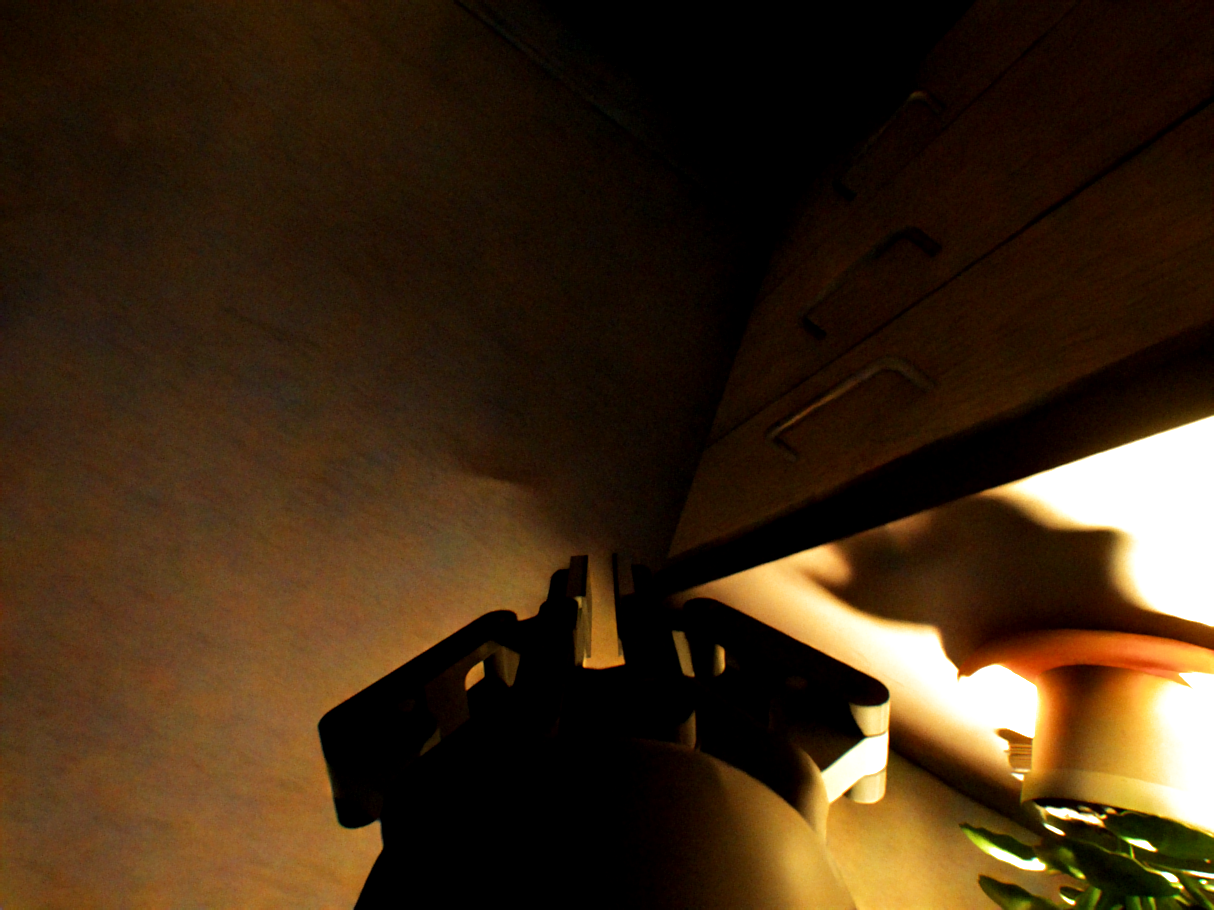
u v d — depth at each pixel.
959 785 0.635
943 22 0.790
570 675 0.127
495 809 0.065
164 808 0.375
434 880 0.059
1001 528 0.288
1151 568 0.270
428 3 0.850
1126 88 0.339
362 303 0.594
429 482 0.546
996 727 0.477
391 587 0.492
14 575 0.390
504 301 0.678
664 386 0.736
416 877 0.061
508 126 0.814
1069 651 0.312
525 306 0.689
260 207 0.588
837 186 0.674
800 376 0.526
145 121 0.571
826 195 0.790
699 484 0.601
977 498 0.278
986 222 0.393
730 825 0.063
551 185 0.802
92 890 0.347
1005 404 0.285
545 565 0.563
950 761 0.585
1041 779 0.319
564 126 0.872
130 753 0.379
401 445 0.549
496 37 0.890
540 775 0.068
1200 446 0.213
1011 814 0.644
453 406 0.591
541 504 0.589
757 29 0.878
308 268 0.583
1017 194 0.378
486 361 0.632
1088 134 0.347
